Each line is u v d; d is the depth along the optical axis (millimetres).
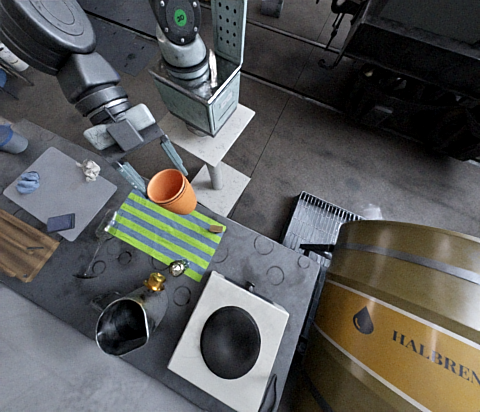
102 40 2190
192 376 471
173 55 455
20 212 659
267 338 500
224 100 571
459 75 1161
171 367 475
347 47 1205
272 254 636
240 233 656
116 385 468
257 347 483
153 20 2326
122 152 240
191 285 599
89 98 195
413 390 448
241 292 534
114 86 210
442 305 491
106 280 598
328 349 618
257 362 483
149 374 525
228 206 1574
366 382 499
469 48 1018
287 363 541
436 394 430
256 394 463
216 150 722
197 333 500
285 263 628
